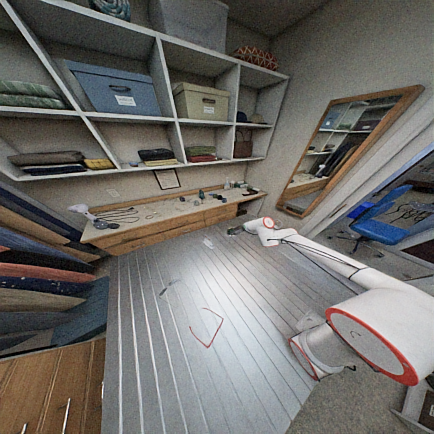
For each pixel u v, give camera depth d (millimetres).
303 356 408
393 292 258
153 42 595
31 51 584
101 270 1502
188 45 623
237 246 1038
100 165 810
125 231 1002
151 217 1155
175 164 1029
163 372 479
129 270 856
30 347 821
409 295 245
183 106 835
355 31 664
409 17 549
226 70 837
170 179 1357
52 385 535
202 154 1077
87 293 1103
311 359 377
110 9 488
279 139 1237
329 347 309
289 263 900
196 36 775
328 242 1931
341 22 684
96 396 650
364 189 943
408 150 721
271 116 1169
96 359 743
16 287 606
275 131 1233
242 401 427
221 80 908
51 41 589
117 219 1118
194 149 1020
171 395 436
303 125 1031
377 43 632
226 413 408
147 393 439
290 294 721
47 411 486
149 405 420
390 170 805
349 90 766
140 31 536
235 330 592
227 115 1014
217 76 920
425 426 648
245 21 802
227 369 486
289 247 1032
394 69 627
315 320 566
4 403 417
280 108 1107
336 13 683
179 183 1437
